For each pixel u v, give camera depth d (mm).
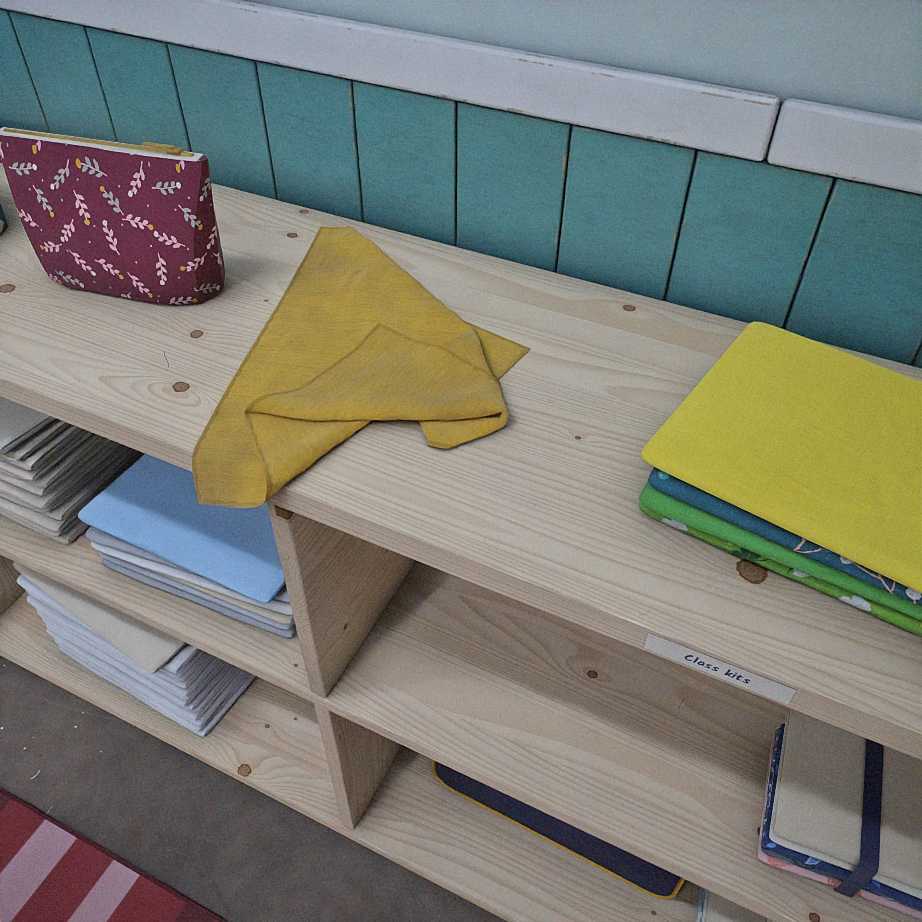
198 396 661
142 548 897
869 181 625
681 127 660
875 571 484
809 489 516
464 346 685
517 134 731
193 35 809
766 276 714
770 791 770
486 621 928
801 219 670
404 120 772
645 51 649
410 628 921
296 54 772
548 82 684
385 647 903
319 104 802
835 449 542
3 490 956
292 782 1152
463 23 698
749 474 525
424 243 832
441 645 905
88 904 1126
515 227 794
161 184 685
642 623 513
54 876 1151
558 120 703
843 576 507
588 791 792
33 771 1262
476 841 1098
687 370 691
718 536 537
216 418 641
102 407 651
